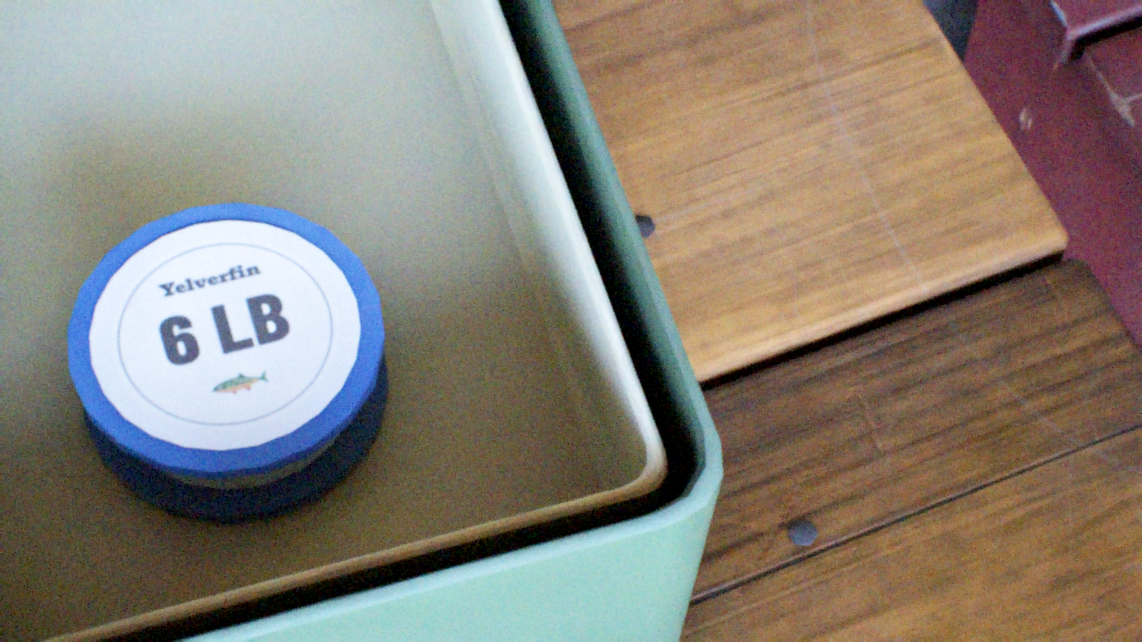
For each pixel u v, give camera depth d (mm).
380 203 481
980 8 1039
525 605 415
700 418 412
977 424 532
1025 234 555
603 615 430
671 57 578
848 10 585
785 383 536
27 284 471
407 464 453
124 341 440
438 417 458
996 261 552
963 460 527
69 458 453
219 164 485
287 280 446
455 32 499
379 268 473
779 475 525
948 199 560
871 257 552
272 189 482
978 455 528
